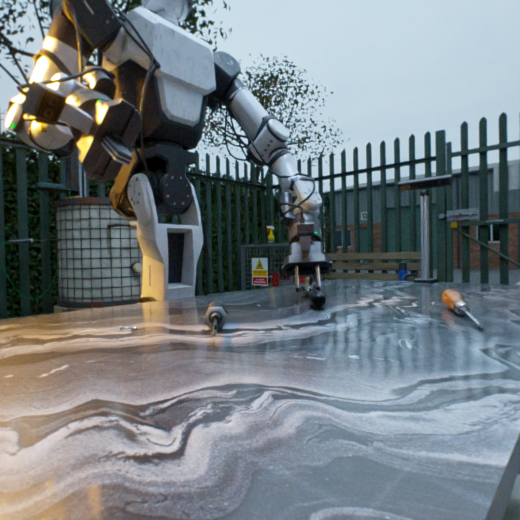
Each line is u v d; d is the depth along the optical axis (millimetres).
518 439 204
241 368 338
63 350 415
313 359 362
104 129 534
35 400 269
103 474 176
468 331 470
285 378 308
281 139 1102
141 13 891
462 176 3346
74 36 833
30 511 151
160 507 152
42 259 2926
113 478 172
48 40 826
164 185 966
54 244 4599
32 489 165
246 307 731
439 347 395
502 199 3148
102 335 492
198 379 310
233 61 1172
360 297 854
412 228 3680
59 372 335
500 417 227
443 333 462
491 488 160
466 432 209
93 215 1942
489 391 269
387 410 241
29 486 168
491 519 150
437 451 190
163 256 951
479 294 858
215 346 422
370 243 3987
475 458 183
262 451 194
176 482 168
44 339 474
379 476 170
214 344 432
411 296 850
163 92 928
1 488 167
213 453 193
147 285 1013
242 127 1138
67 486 167
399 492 158
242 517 145
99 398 271
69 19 825
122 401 265
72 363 363
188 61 968
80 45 785
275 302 798
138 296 2058
